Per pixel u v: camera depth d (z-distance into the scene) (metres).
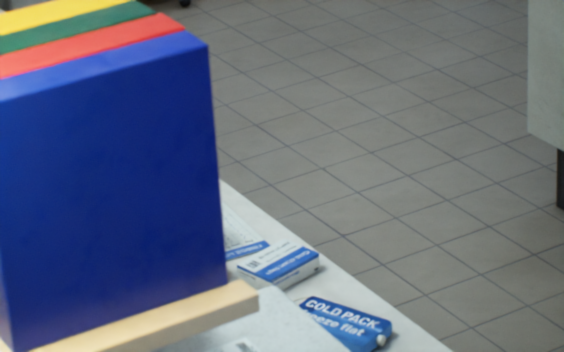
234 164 5.410
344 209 5.082
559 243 4.810
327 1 6.671
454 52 6.118
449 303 4.556
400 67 6.028
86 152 1.879
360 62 6.093
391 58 6.108
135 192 1.930
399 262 4.773
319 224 5.008
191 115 1.930
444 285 4.642
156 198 1.948
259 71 6.081
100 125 1.876
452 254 4.794
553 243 4.812
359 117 5.669
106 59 1.886
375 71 6.011
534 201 5.048
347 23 6.445
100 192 1.907
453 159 5.337
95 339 1.952
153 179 1.936
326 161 5.385
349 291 2.890
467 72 5.948
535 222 4.931
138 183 1.928
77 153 1.874
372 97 5.809
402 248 4.844
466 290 4.611
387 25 6.398
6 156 1.831
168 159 1.936
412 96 5.795
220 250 2.020
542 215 4.966
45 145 1.850
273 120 5.693
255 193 5.217
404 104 5.739
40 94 1.825
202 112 1.936
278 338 2.338
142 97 1.889
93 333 1.964
